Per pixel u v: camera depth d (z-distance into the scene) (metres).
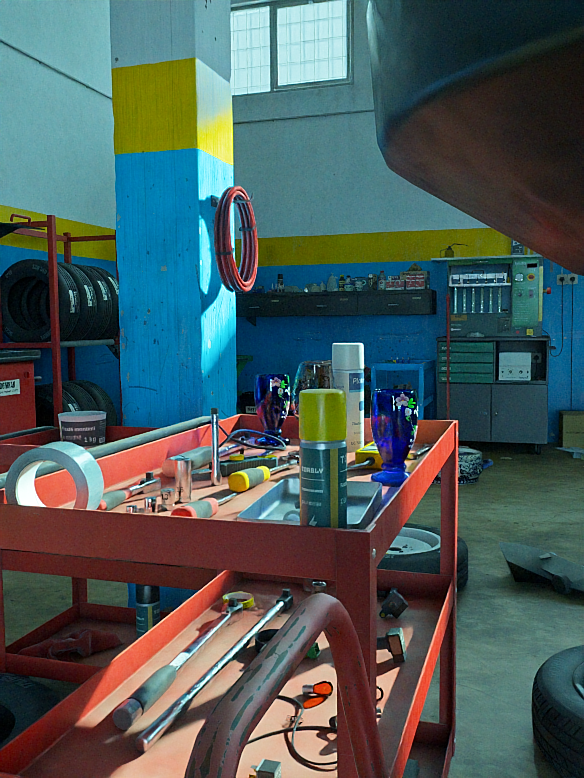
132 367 2.507
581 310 6.450
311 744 1.076
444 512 1.629
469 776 1.758
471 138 0.276
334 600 0.507
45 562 1.989
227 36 2.584
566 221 0.297
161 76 2.387
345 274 7.046
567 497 4.532
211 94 2.465
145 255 2.456
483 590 2.976
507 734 1.936
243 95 7.252
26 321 5.150
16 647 2.136
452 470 1.616
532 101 0.240
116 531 0.848
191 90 2.361
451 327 6.185
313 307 6.836
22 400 4.228
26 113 5.371
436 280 6.798
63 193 5.805
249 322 7.376
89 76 6.114
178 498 1.108
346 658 0.528
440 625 1.392
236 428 1.731
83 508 0.932
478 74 0.241
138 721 1.144
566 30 0.212
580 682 1.871
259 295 6.983
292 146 7.097
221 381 2.581
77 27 5.945
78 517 0.862
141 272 2.467
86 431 2.192
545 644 2.473
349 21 6.875
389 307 6.627
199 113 2.382
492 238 6.621
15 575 3.215
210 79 2.454
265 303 6.972
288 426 1.717
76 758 1.048
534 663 2.336
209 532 0.813
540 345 6.488
